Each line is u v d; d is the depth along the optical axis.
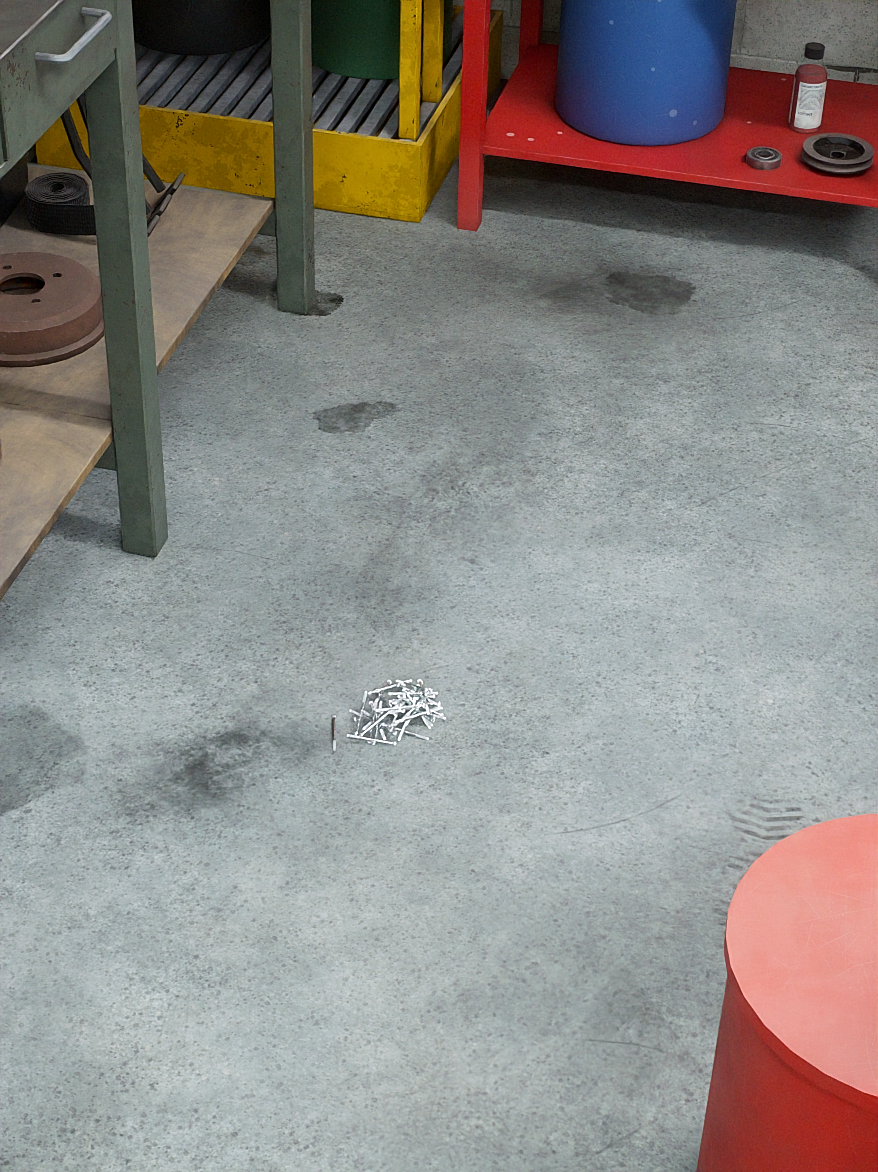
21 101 2.191
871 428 3.182
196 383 3.240
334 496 3.008
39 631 2.748
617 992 2.277
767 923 1.779
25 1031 2.215
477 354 3.328
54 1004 2.245
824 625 2.796
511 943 2.330
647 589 2.850
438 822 2.480
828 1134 1.708
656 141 3.576
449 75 3.812
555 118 3.666
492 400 3.221
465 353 3.329
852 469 3.093
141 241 2.610
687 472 3.077
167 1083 2.164
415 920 2.354
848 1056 1.669
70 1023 2.225
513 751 2.583
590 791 2.529
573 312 3.440
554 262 3.573
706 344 3.368
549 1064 2.196
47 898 2.368
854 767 2.574
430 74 3.684
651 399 3.234
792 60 3.996
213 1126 2.123
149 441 2.768
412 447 3.113
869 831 1.873
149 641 2.737
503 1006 2.257
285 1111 2.140
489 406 3.207
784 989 1.722
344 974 2.288
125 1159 2.088
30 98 2.212
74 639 2.737
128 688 2.661
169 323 2.992
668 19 3.443
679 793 2.530
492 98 4.092
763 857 1.850
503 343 3.356
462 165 3.585
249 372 3.269
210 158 3.701
